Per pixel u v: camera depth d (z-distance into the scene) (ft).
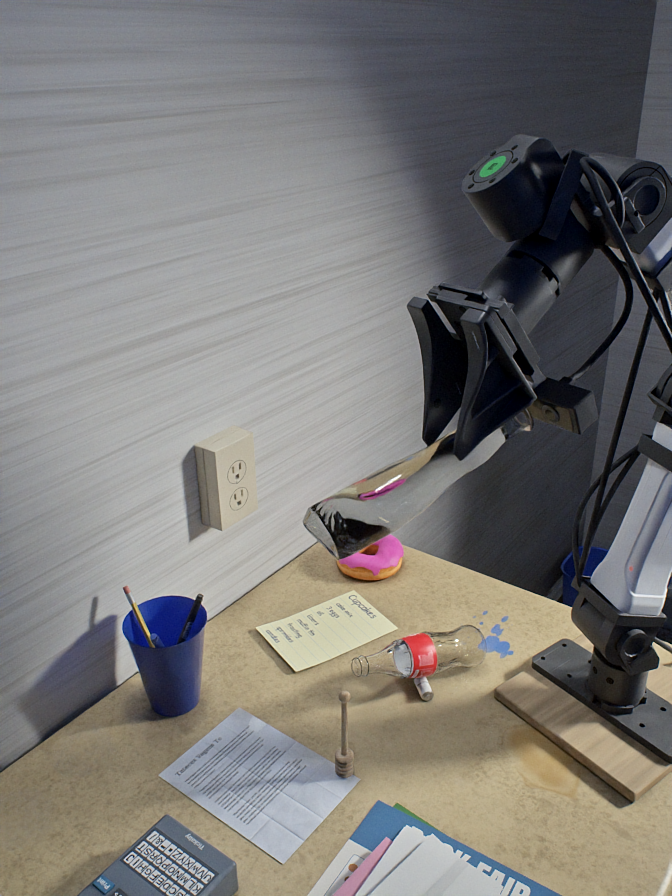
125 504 3.104
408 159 4.068
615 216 2.103
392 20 3.683
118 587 3.185
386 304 4.242
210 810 2.749
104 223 2.708
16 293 2.512
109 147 2.650
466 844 2.621
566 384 2.272
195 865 2.426
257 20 3.028
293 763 2.925
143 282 2.904
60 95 2.465
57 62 2.430
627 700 3.000
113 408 2.938
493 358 2.061
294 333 3.679
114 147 2.665
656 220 2.174
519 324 2.078
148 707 3.189
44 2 2.352
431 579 3.931
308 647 3.485
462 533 5.821
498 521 6.339
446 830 2.669
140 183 2.785
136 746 3.010
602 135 6.071
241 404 3.505
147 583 3.312
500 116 4.725
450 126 4.310
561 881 2.501
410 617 3.670
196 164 2.965
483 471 5.847
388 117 3.844
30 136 2.420
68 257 2.629
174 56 2.767
